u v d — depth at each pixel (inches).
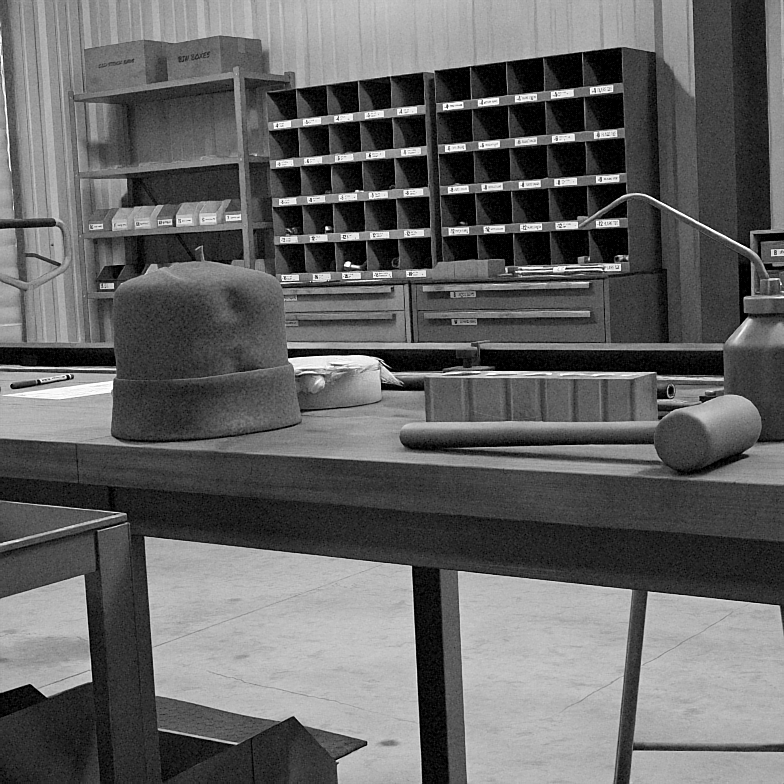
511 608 167.89
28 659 156.40
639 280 223.03
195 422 59.00
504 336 226.12
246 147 259.04
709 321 213.65
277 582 186.57
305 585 184.19
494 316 225.65
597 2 233.74
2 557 50.82
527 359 78.00
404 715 132.11
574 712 130.56
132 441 59.69
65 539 53.19
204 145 284.65
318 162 253.86
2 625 171.40
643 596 86.49
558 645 151.95
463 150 236.51
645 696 133.98
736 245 51.84
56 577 52.87
